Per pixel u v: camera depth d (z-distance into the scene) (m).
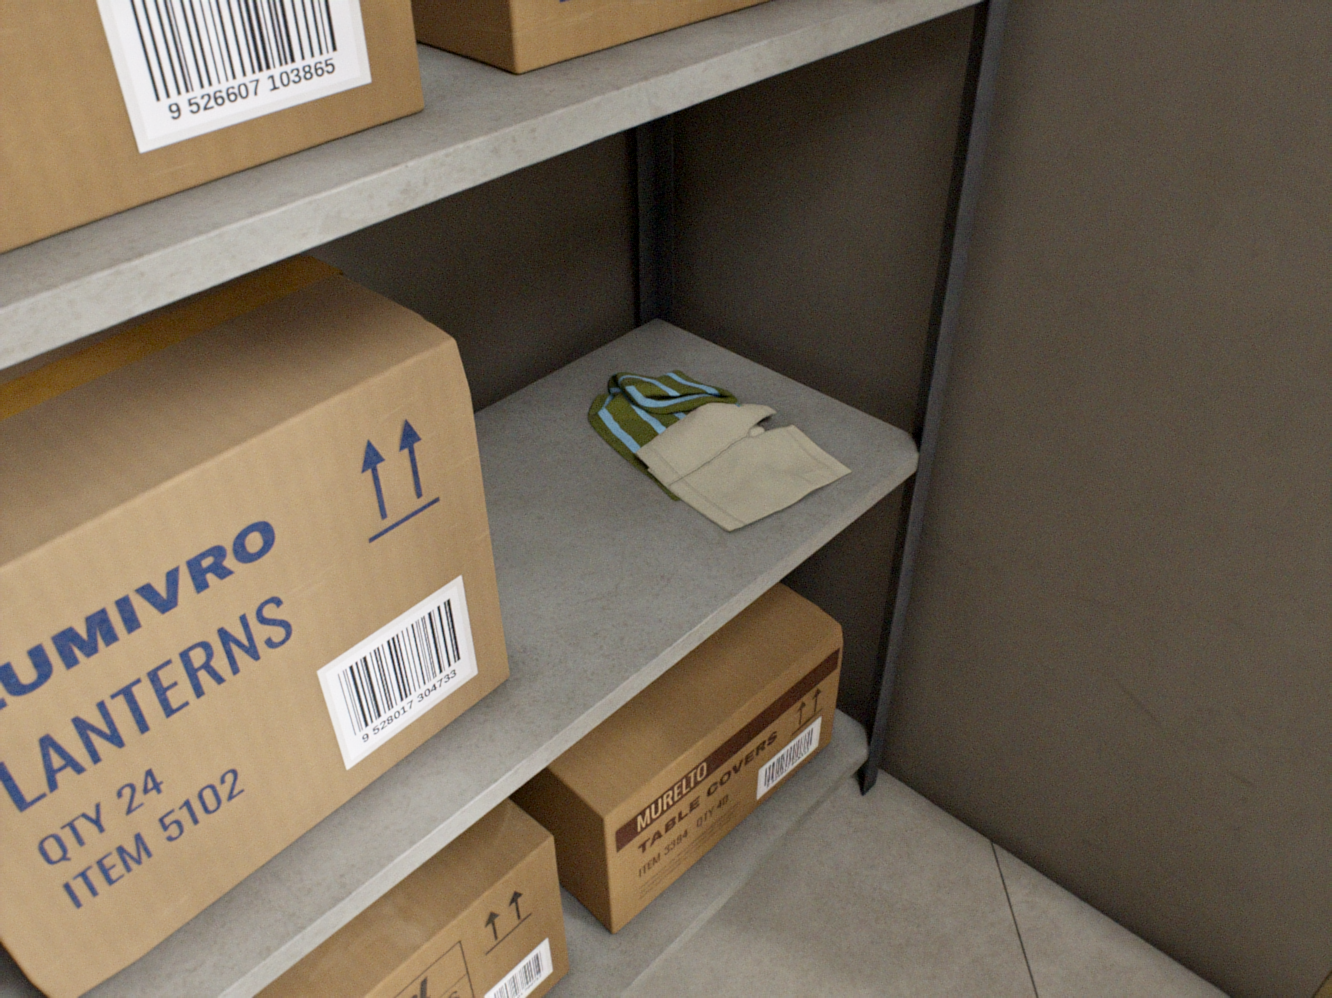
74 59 0.523
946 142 1.199
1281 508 1.121
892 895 1.623
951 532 1.460
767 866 1.664
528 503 1.276
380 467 0.819
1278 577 1.158
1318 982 1.366
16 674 0.653
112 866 0.770
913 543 1.454
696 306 1.604
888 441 1.370
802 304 1.459
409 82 0.674
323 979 1.088
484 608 0.986
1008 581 1.429
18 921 0.727
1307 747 1.226
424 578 0.907
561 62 0.773
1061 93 1.084
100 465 0.700
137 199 0.577
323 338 0.826
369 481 0.816
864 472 1.319
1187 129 1.015
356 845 0.914
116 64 0.538
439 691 0.982
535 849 1.210
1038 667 1.461
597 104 0.715
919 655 1.615
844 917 1.595
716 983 1.517
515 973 1.291
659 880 1.471
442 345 0.824
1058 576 1.368
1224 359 1.093
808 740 1.626
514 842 1.216
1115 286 1.139
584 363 1.520
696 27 0.841
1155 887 1.494
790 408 1.429
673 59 0.776
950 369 1.339
